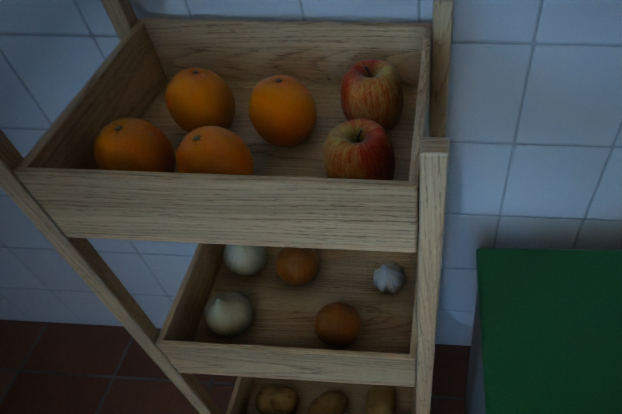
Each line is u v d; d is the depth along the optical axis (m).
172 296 1.169
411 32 0.597
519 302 0.728
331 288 0.839
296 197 0.442
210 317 0.747
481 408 0.751
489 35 0.625
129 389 1.195
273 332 0.789
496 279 0.754
